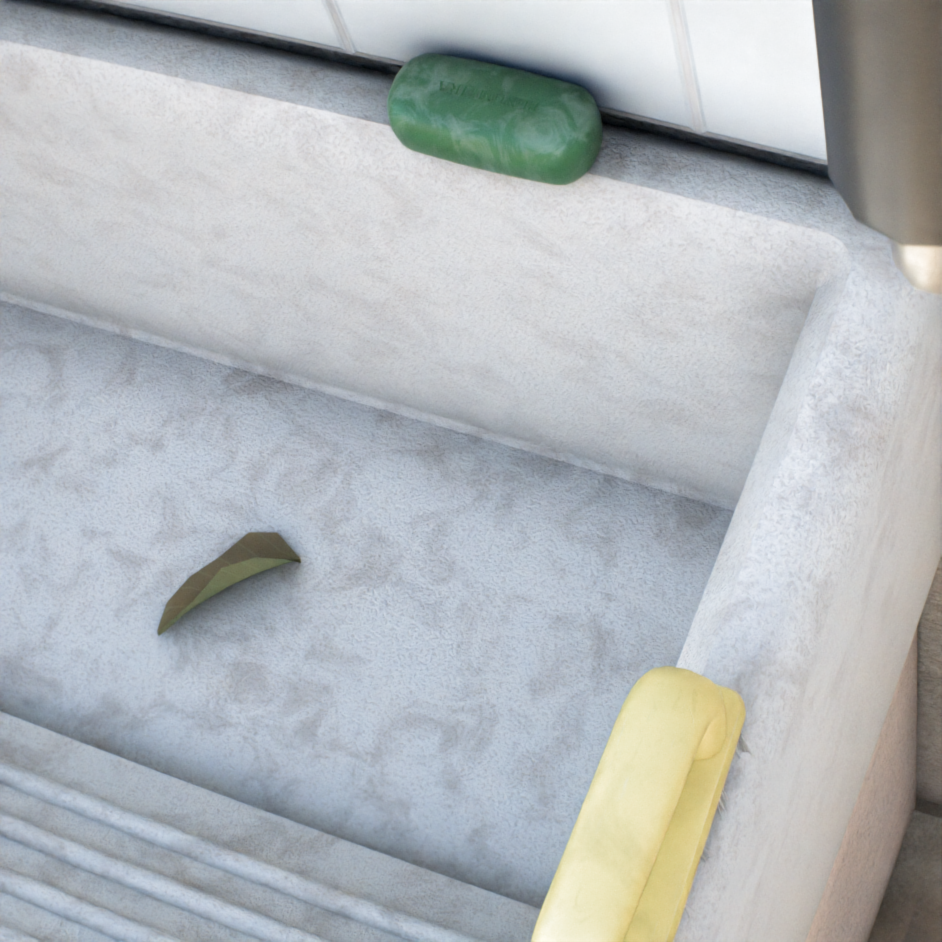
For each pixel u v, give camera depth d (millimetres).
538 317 945
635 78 815
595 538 1059
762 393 926
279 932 934
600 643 1036
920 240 266
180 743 1056
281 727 1049
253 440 1118
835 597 769
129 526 1111
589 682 1029
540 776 1014
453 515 1079
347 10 850
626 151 839
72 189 1014
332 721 1045
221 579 1064
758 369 906
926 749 1462
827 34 240
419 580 1068
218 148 913
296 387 1126
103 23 920
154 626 1085
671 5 760
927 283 292
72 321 1171
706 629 760
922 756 1480
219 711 1059
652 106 829
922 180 253
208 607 1083
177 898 949
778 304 846
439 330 1000
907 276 293
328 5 852
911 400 814
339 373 1100
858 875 1330
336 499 1095
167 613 1082
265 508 1100
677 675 668
